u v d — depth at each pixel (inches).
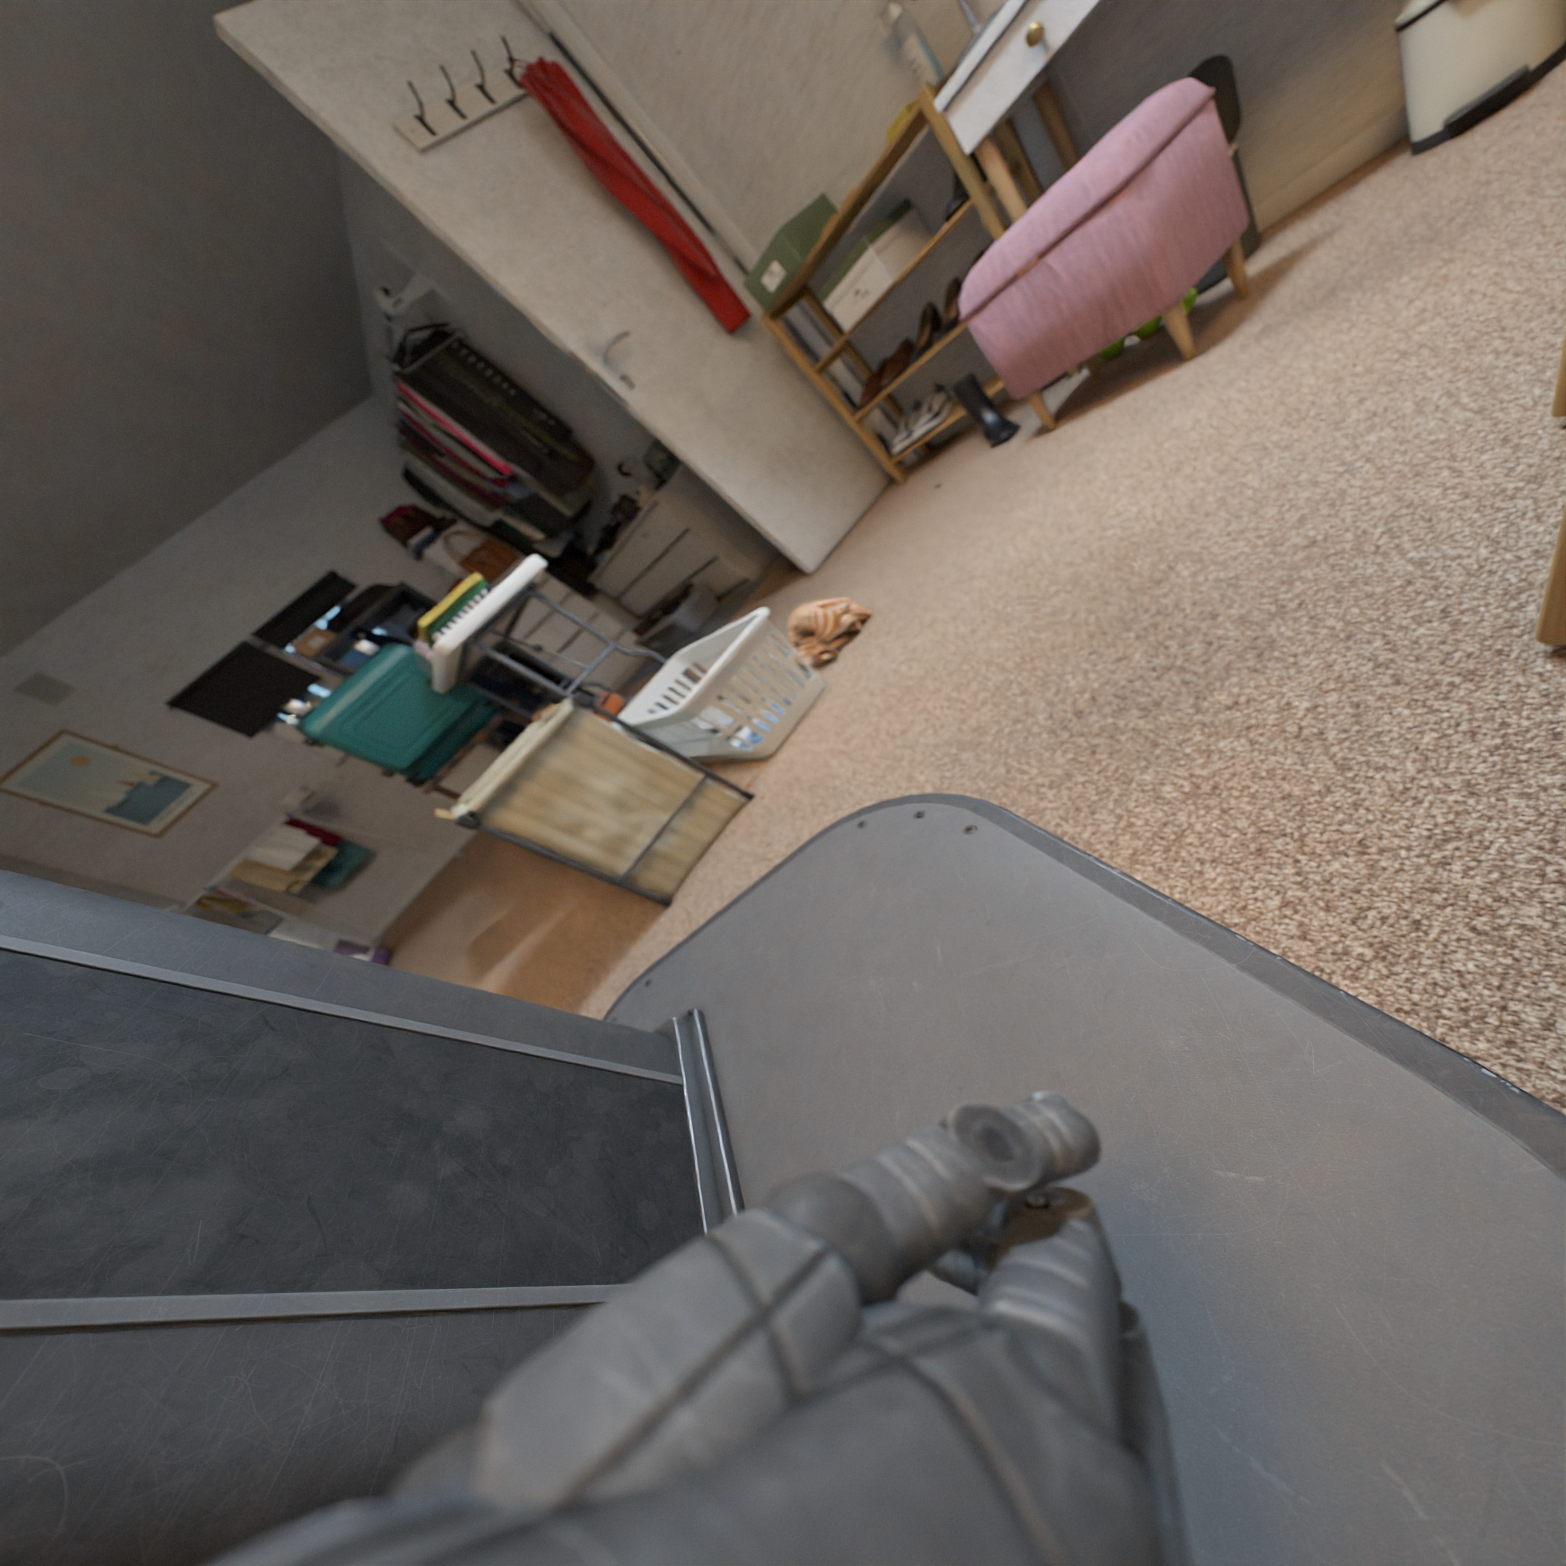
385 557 141.96
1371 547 21.63
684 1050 13.51
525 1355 6.73
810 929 14.28
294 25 50.93
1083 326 45.90
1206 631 24.44
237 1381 5.26
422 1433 5.71
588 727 38.16
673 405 72.87
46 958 7.25
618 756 39.55
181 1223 5.92
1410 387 26.09
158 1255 5.63
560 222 64.03
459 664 64.23
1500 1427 4.39
